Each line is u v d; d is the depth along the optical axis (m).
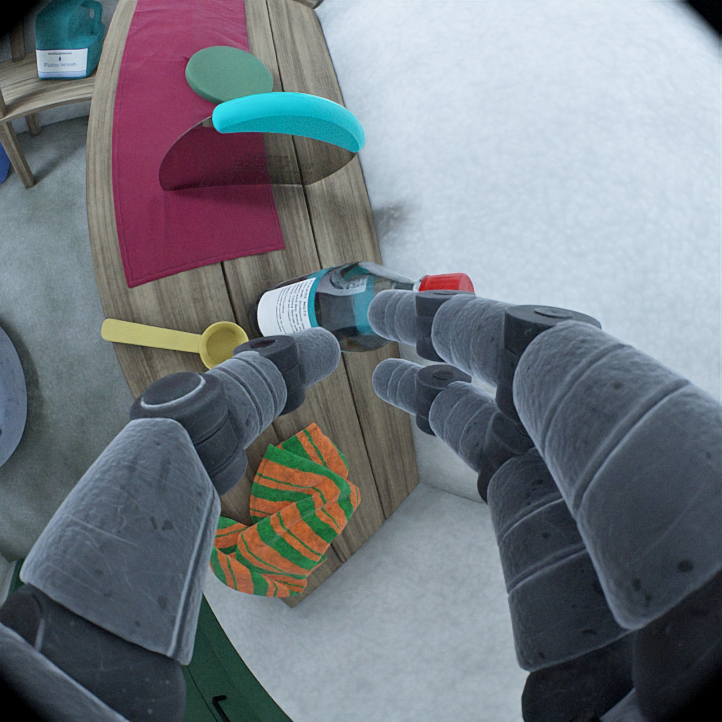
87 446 0.605
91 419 0.626
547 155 0.227
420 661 0.231
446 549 0.441
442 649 0.244
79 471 0.565
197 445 0.051
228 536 0.268
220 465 0.057
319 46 0.291
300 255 0.344
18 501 0.322
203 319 0.258
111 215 0.164
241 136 0.164
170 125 0.179
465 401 0.078
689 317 0.164
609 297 0.247
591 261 0.249
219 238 0.258
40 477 0.428
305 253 0.349
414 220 0.406
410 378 0.102
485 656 0.208
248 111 0.126
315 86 0.310
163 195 0.200
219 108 0.118
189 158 0.164
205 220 0.242
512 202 0.291
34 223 0.368
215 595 0.378
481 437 0.067
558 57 0.129
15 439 0.334
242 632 0.299
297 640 0.292
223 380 0.066
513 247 0.319
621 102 0.114
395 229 0.437
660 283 0.186
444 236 0.384
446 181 0.340
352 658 0.254
